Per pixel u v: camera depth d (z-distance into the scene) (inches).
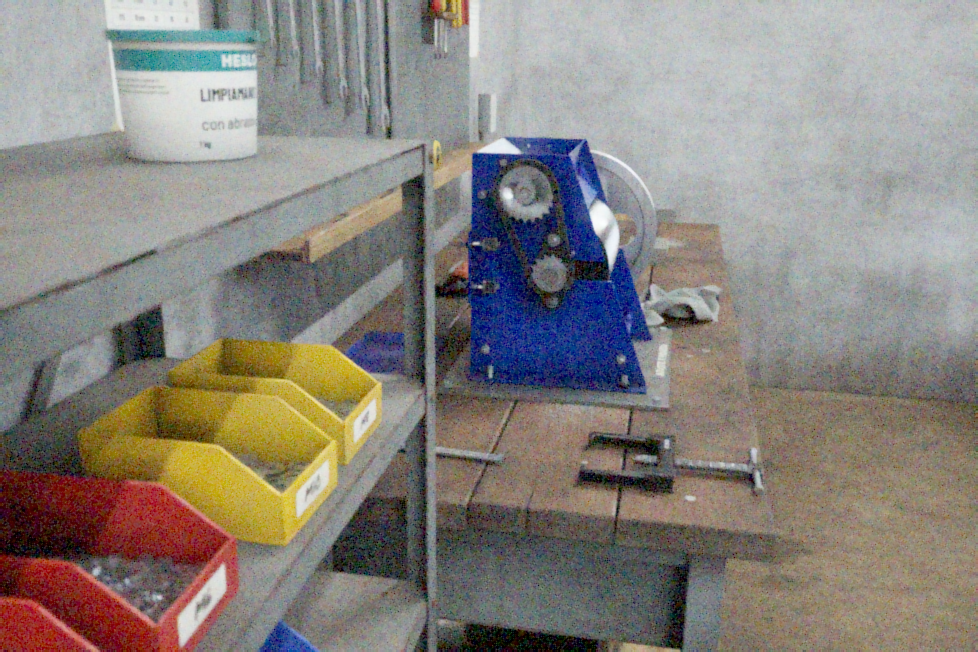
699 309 74.66
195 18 48.29
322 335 69.23
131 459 28.15
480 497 46.36
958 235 149.18
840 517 117.79
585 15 150.77
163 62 30.07
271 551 27.54
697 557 46.21
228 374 37.58
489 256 59.95
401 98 80.79
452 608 52.26
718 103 150.59
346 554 52.62
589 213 57.97
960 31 141.22
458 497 46.34
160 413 32.29
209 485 27.80
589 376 60.89
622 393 59.37
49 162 30.87
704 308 75.06
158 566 25.07
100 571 24.45
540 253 58.76
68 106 38.79
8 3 34.99
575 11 150.89
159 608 23.13
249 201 23.99
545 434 53.86
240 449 31.99
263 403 31.29
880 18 142.79
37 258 17.62
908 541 112.30
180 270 19.70
